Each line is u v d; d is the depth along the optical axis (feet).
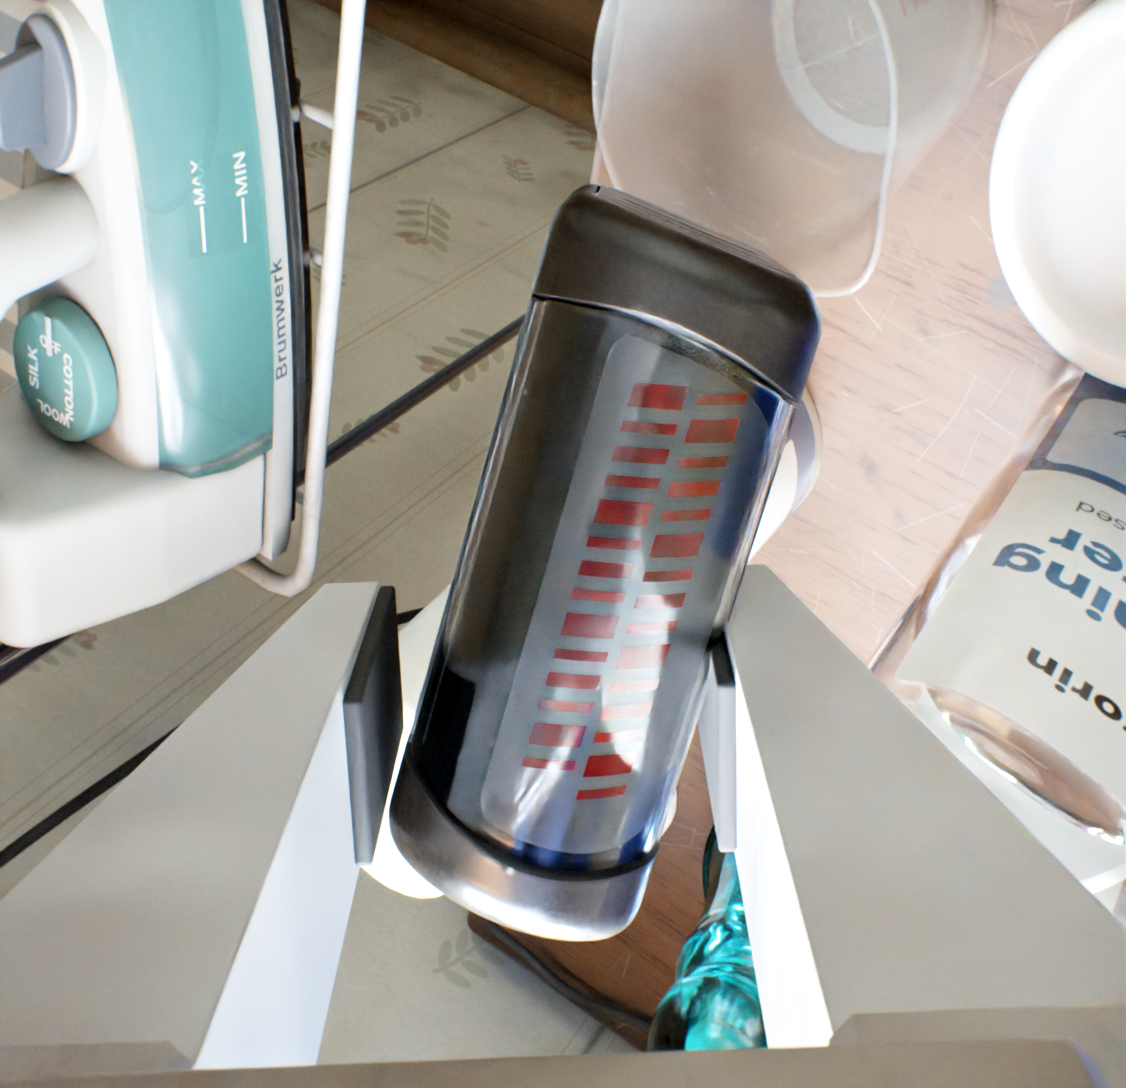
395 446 3.132
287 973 0.413
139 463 1.874
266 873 0.393
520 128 4.515
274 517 2.026
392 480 3.040
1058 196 1.004
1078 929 0.350
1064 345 1.016
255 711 0.494
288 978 0.414
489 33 4.929
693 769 1.828
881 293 1.486
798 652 0.519
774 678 0.498
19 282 1.679
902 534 1.566
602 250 0.497
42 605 1.814
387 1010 2.095
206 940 0.364
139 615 2.598
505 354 3.501
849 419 1.552
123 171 1.721
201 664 2.538
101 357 1.808
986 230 1.409
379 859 1.154
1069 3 1.302
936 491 1.529
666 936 1.950
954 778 0.424
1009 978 0.333
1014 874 0.374
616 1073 0.235
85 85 1.660
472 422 3.257
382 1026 2.074
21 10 1.987
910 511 1.552
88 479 1.847
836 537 1.609
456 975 2.162
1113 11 0.928
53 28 1.633
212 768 0.455
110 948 0.363
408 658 1.126
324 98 4.401
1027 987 0.329
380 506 2.967
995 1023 0.296
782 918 0.401
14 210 1.682
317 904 0.460
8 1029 0.334
